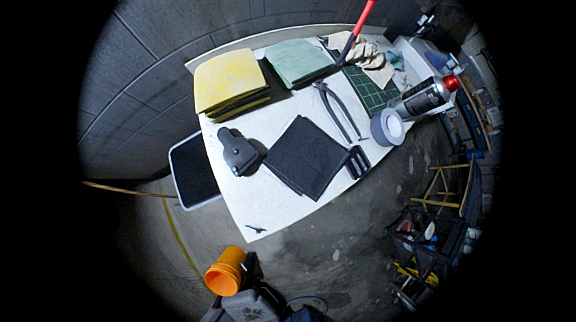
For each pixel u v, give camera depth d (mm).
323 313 576
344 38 416
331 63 341
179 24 183
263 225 236
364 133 327
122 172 418
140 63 181
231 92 241
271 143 296
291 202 258
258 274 759
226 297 457
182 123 528
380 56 372
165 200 875
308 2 299
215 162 269
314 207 258
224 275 602
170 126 482
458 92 938
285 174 269
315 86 339
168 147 608
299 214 251
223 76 253
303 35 423
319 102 343
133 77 189
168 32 179
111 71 120
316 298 664
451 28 760
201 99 234
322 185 271
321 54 350
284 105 330
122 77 159
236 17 260
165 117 414
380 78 404
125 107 225
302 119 296
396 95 394
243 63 270
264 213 245
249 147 259
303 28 388
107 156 255
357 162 272
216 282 495
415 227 829
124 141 307
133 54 147
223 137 264
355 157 274
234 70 260
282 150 284
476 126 767
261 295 555
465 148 1148
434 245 486
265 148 291
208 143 280
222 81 249
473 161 554
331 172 281
